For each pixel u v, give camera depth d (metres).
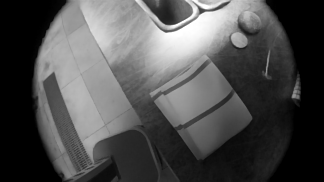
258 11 0.253
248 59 0.231
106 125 1.054
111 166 0.705
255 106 0.213
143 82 0.229
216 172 0.195
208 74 0.199
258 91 0.218
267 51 0.233
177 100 0.213
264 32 0.242
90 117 1.072
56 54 1.218
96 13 0.265
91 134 1.045
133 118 1.058
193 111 0.207
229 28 0.245
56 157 1.009
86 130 1.051
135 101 0.223
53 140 1.041
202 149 0.198
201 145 0.199
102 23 0.258
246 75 0.225
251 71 0.226
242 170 0.193
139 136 0.779
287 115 0.207
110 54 0.242
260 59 0.230
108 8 0.266
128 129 0.790
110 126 1.052
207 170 0.196
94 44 1.212
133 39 0.247
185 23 0.246
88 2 0.275
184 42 0.241
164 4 0.335
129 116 1.062
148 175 0.732
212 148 0.198
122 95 1.099
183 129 0.205
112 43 0.247
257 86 0.220
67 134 1.050
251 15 0.228
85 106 1.093
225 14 0.252
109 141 0.779
